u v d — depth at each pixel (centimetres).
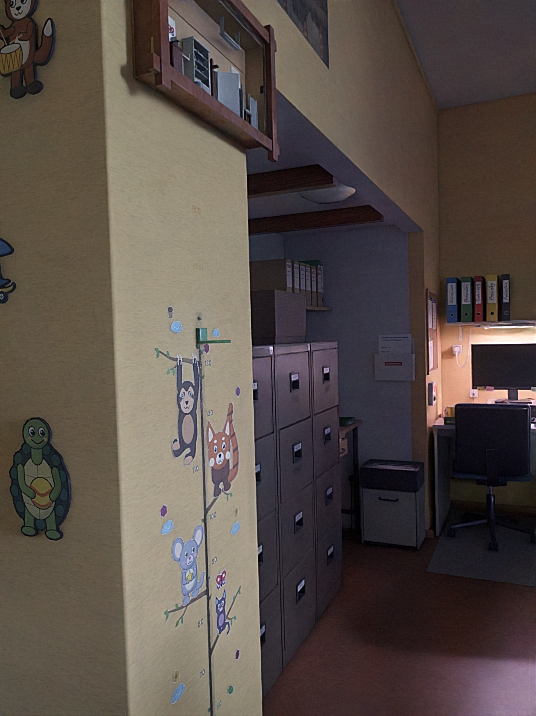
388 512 354.2
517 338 412.9
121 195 90.0
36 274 94.1
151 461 96.5
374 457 385.0
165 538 100.1
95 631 92.6
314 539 265.0
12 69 93.0
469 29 313.8
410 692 213.7
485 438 344.2
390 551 350.6
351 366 388.5
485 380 402.4
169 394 101.6
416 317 369.5
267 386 218.3
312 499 263.1
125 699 90.8
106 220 87.9
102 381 89.6
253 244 358.5
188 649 106.5
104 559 91.2
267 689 216.0
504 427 340.1
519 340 412.5
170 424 101.8
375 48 248.4
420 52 338.3
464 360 428.4
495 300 390.9
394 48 285.8
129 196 91.8
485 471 346.9
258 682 134.2
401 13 296.1
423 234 365.3
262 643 211.5
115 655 91.2
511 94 403.0
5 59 93.6
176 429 103.6
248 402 130.7
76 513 93.1
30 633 98.5
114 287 88.3
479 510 424.7
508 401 359.6
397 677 223.2
